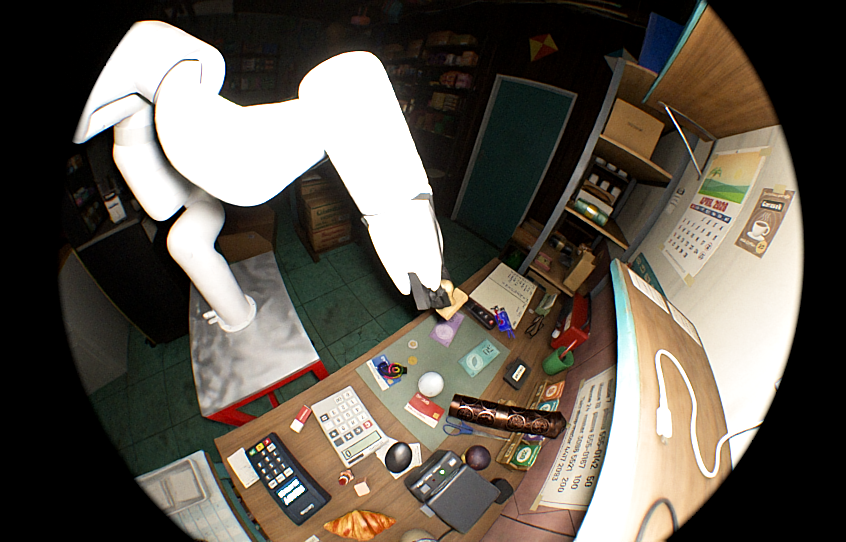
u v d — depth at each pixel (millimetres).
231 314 338
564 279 879
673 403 62
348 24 1944
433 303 278
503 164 2157
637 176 758
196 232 219
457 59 1699
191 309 331
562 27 990
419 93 2165
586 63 1057
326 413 314
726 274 119
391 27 2174
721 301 115
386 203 163
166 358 532
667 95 213
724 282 119
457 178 2552
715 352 91
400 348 507
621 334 133
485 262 2249
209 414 191
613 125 496
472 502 181
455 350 538
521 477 265
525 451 287
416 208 176
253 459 171
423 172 177
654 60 271
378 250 191
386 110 126
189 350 669
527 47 1323
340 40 1849
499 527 159
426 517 187
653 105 300
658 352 101
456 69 1814
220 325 340
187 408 431
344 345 1151
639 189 782
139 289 393
